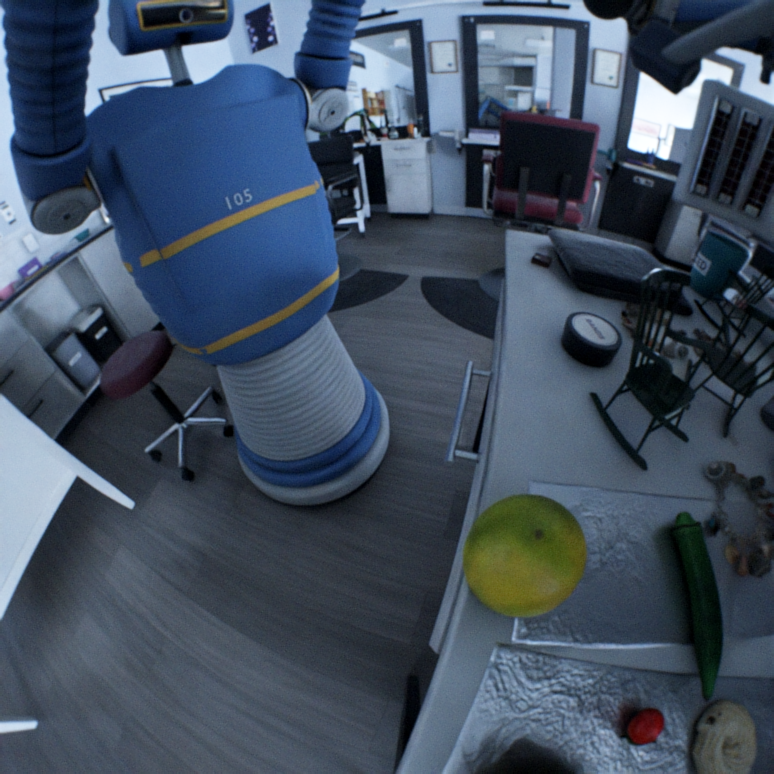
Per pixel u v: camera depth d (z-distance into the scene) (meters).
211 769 0.476
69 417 1.409
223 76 0.327
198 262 0.480
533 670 0.131
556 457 0.222
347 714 0.612
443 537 0.939
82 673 0.624
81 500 1.148
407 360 1.478
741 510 0.149
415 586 0.850
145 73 1.314
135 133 0.305
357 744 0.549
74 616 0.771
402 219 2.905
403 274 2.033
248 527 1.028
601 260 0.361
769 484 0.152
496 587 0.127
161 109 0.302
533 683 0.125
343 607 0.829
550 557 0.119
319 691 0.661
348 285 2.011
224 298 0.549
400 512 1.014
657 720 0.077
